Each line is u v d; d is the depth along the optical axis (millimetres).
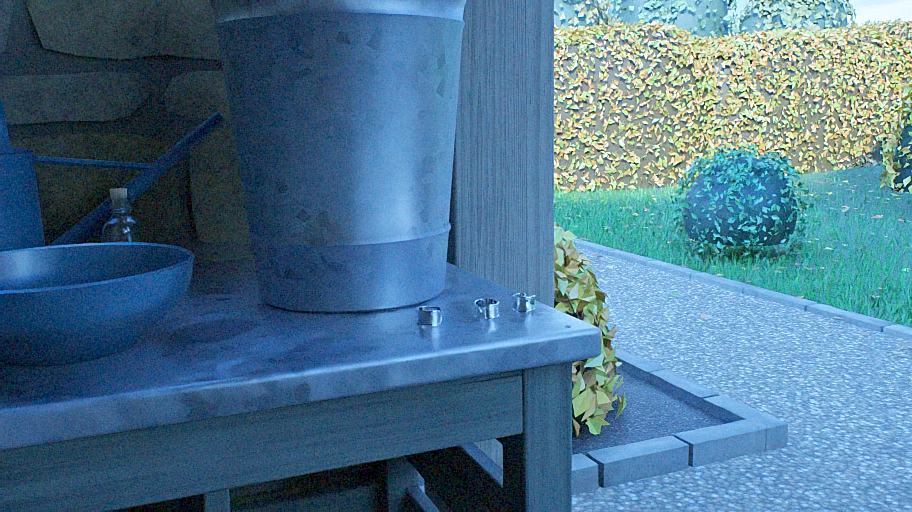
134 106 902
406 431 607
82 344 550
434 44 669
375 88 645
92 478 526
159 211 929
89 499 528
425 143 683
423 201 695
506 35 914
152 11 892
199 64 929
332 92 640
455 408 620
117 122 905
